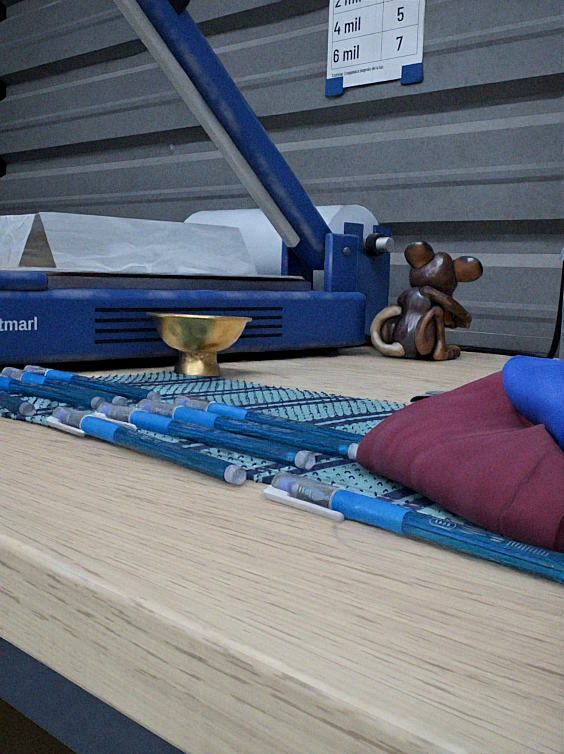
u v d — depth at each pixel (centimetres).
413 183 108.3
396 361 84.6
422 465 29.8
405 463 30.8
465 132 103.0
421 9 105.9
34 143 170.0
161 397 54.1
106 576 23.1
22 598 25.4
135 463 36.7
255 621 20.5
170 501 30.8
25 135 172.1
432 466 29.4
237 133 79.2
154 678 21.1
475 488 27.1
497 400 33.3
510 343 100.3
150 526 27.7
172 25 72.6
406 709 16.5
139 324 70.3
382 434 33.2
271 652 18.8
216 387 59.0
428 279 87.2
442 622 20.8
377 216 112.8
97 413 45.1
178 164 140.2
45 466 35.6
